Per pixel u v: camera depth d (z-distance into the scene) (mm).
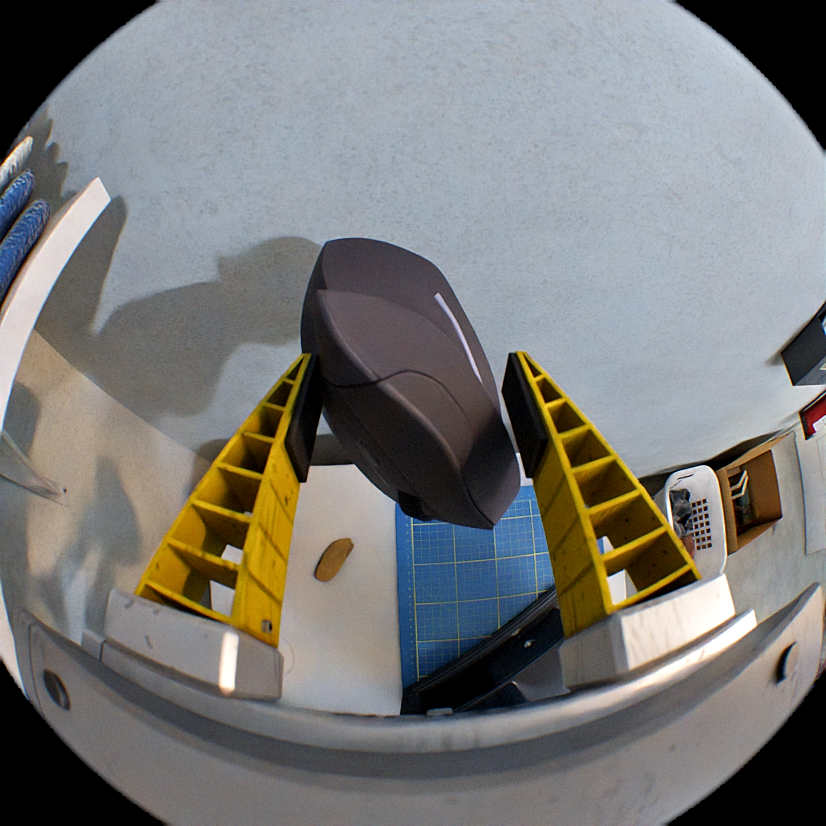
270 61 87
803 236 122
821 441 1005
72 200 67
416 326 76
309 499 440
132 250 174
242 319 273
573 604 54
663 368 391
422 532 420
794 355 297
